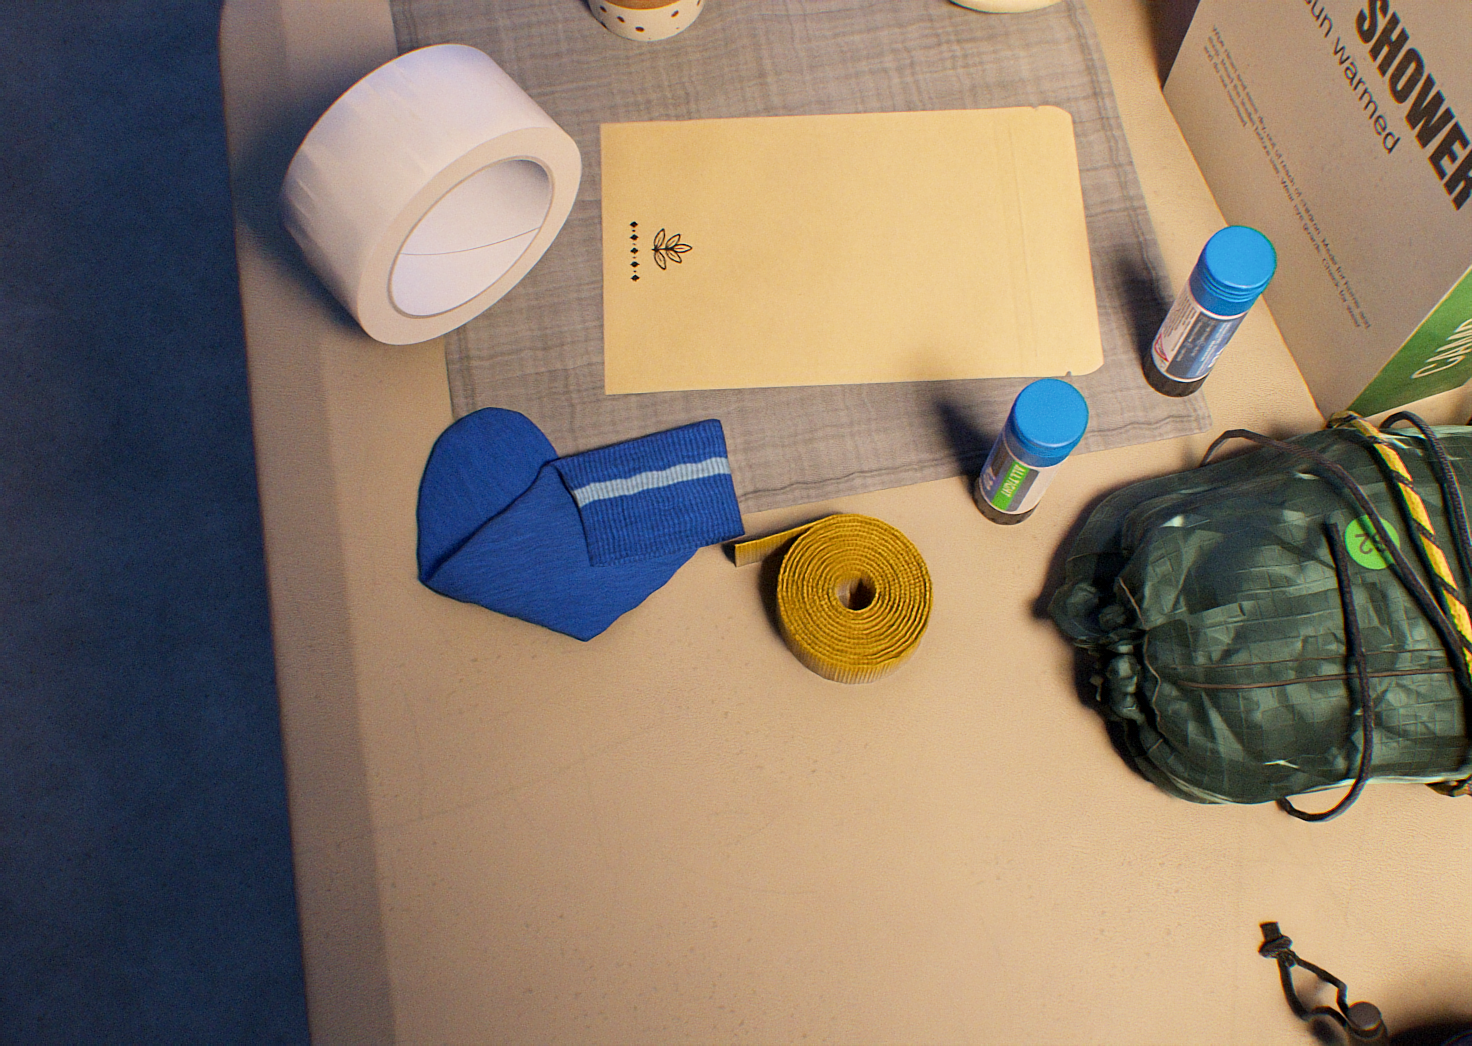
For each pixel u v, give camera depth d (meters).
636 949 0.583
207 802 1.338
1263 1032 0.574
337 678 0.619
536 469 0.641
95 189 1.532
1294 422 0.653
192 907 1.309
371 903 0.589
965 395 0.655
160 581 1.402
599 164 0.690
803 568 0.605
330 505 0.641
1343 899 0.589
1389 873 0.593
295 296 0.674
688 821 0.598
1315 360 0.645
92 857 1.323
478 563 0.618
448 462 0.642
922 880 0.591
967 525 0.637
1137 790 0.602
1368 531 0.554
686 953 0.582
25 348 1.476
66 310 1.490
